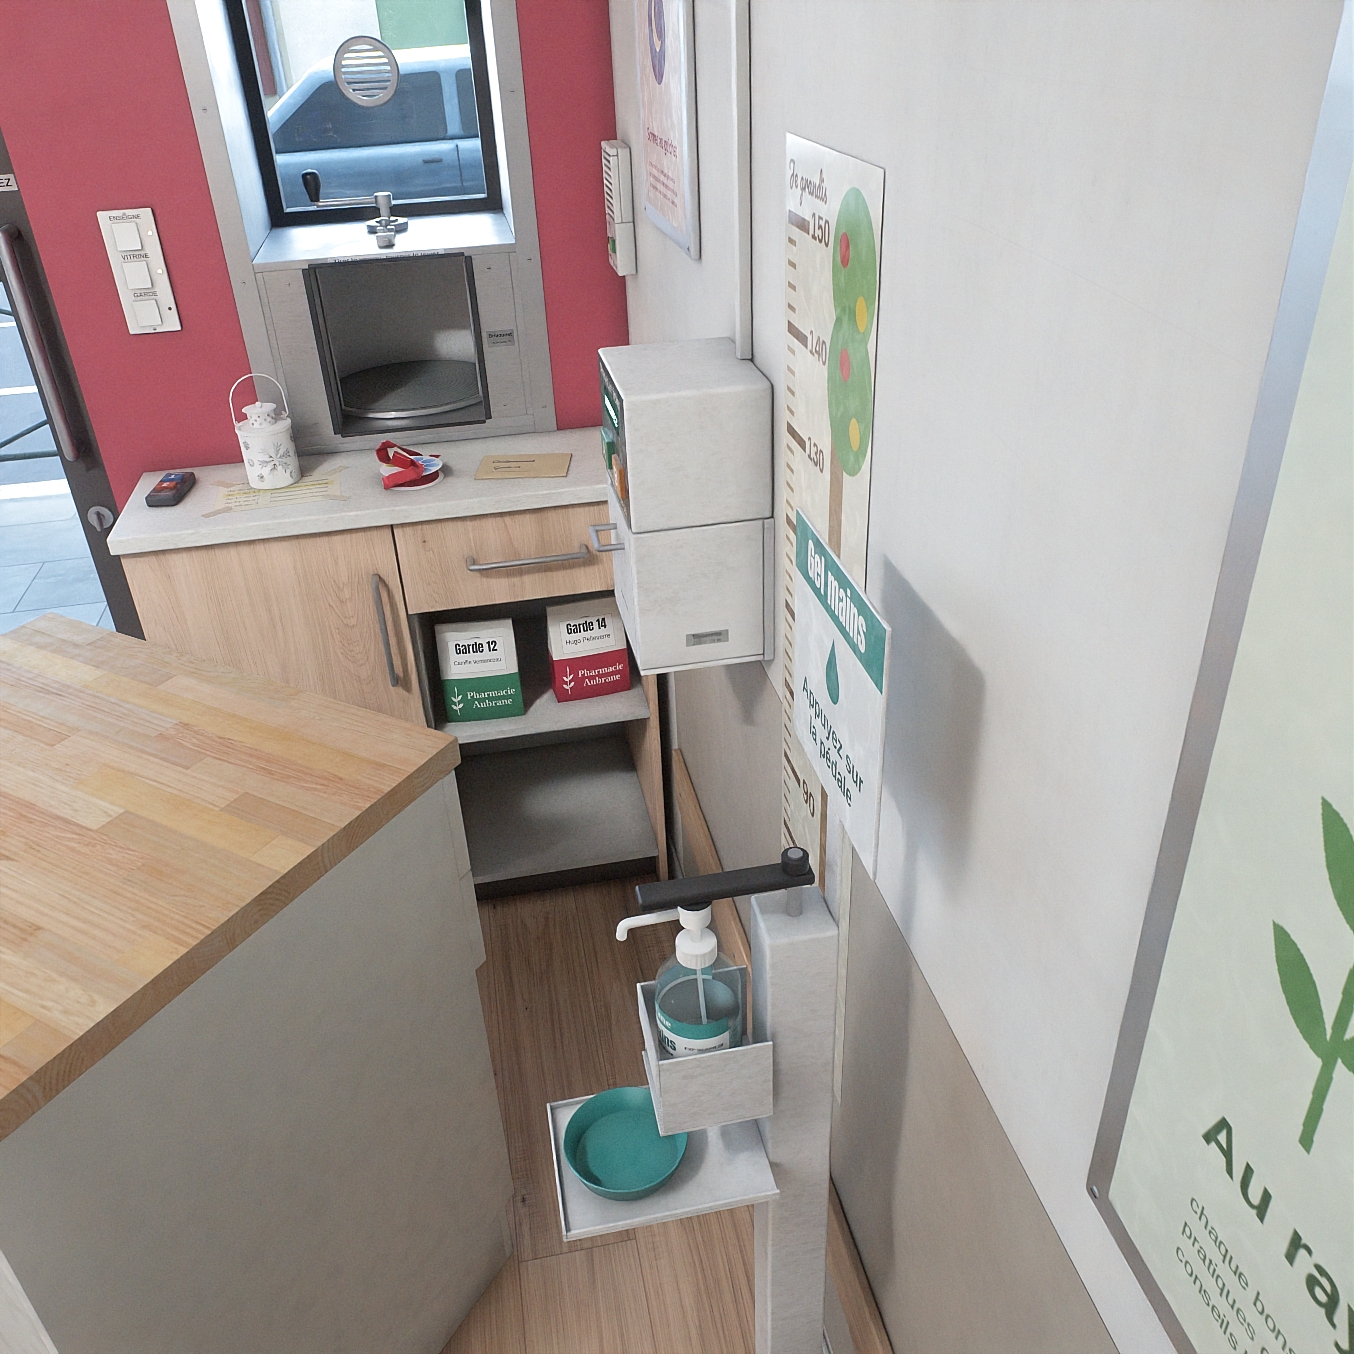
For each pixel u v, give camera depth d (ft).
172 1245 3.866
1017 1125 2.747
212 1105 3.882
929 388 2.676
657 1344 5.594
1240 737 1.629
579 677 7.679
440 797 4.604
